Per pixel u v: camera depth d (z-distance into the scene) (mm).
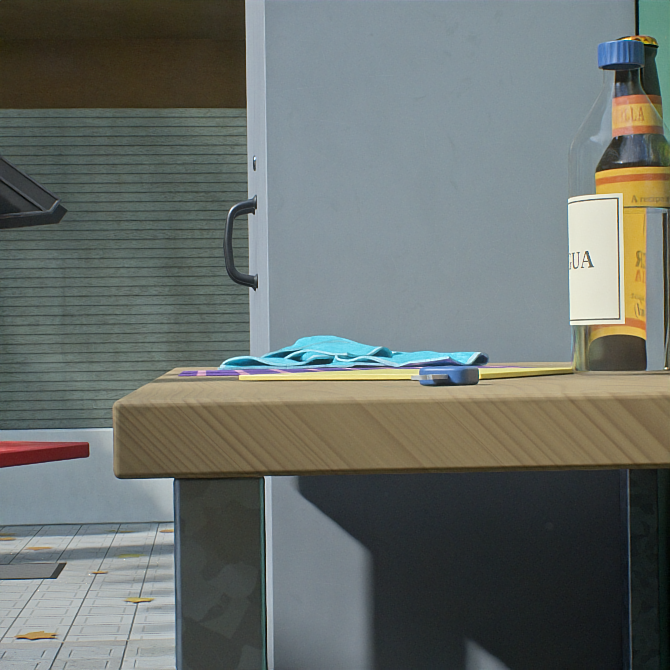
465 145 1977
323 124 1964
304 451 627
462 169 1977
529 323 1981
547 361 1983
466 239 1976
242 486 647
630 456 637
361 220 1967
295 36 1962
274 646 1953
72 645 5083
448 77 1977
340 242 1964
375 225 1968
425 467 631
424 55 1975
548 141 1986
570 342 1985
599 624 1985
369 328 1966
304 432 627
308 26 1964
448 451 631
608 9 1993
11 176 952
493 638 1974
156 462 622
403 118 1972
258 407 626
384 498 1965
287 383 893
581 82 1990
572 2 1990
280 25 1961
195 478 646
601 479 1987
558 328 1984
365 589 1962
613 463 637
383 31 1971
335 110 1965
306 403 627
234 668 646
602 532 1986
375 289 1967
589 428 636
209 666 645
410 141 1972
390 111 1971
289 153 1960
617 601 1987
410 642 1966
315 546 1958
